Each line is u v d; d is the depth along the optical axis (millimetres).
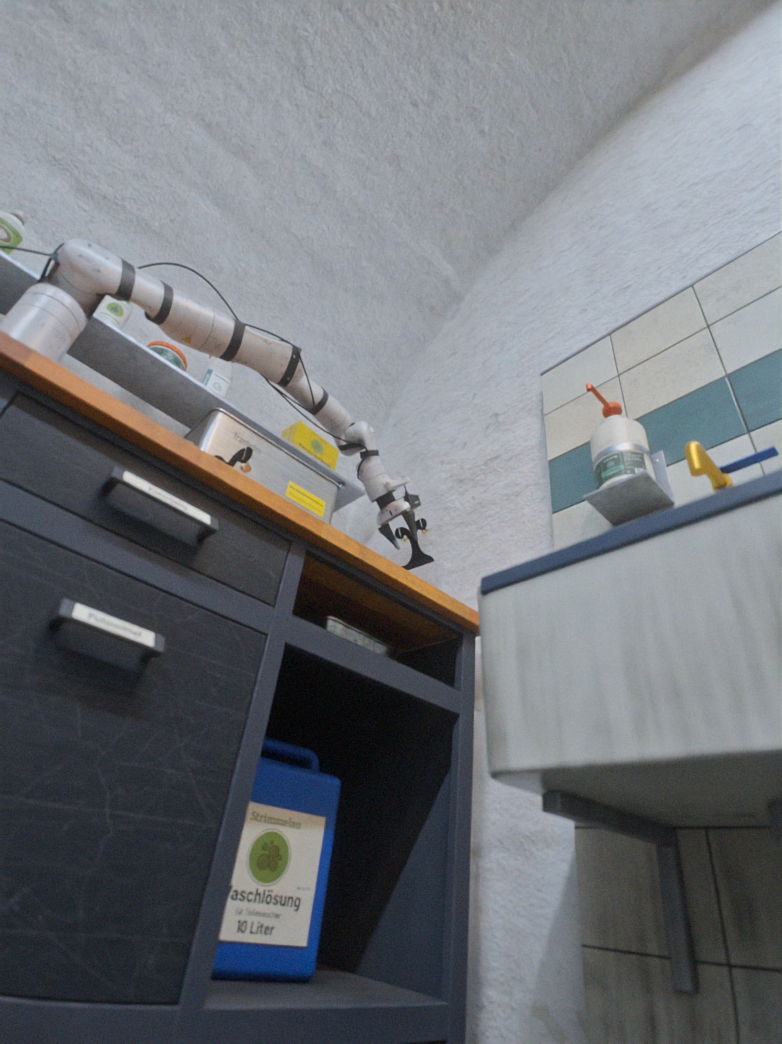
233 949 714
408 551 1569
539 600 595
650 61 1716
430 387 1945
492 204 1940
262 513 843
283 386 1207
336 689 1091
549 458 1269
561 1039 734
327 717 1281
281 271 1760
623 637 505
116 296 923
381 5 1562
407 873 953
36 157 1385
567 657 540
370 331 1967
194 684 675
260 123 1613
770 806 523
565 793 591
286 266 1765
